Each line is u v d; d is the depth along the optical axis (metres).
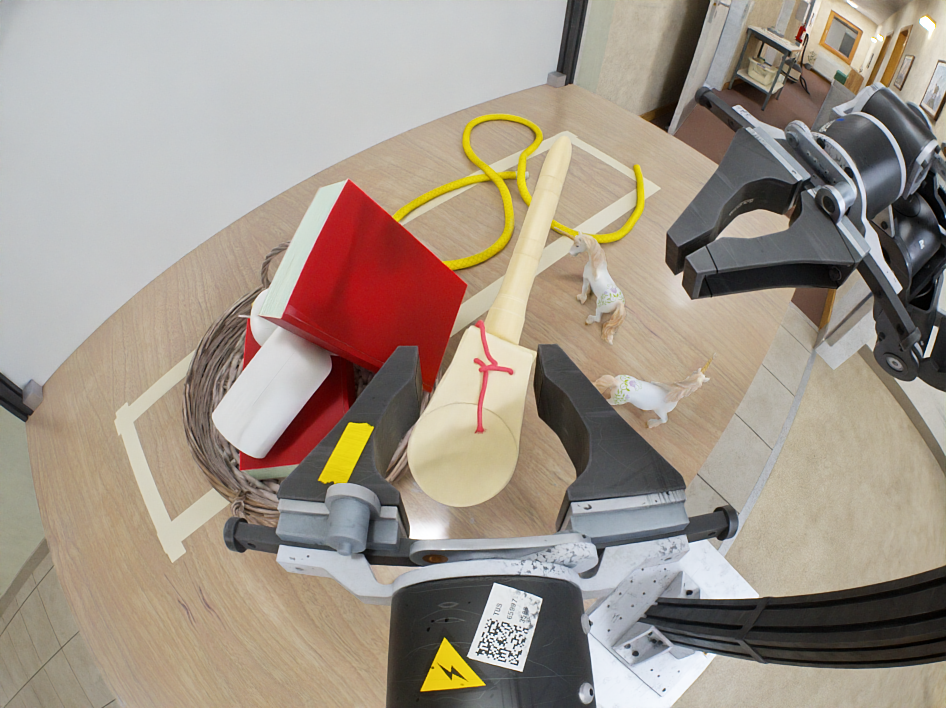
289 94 0.545
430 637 0.078
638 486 0.122
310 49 0.505
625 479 0.125
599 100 0.938
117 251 0.476
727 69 2.800
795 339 1.482
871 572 0.913
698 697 0.786
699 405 0.498
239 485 0.399
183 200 0.530
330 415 0.411
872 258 0.119
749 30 2.450
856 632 0.154
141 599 0.317
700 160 0.823
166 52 0.331
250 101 0.502
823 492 1.122
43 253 0.347
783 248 0.132
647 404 0.430
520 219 0.656
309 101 0.584
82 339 0.494
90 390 0.454
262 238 0.619
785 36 3.671
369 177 0.704
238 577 0.361
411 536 0.406
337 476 0.125
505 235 0.614
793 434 1.249
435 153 0.749
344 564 0.109
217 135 0.501
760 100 3.175
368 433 0.140
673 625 0.451
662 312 0.573
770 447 1.225
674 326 0.562
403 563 0.116
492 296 0.571
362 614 0.358
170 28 0.307
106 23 0.218
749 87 3.378
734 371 0.527
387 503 0.119
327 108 0.621
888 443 1.213
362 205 0.334
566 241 0.635
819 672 0.737
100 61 0.254
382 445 0.150
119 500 0.379
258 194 0.645
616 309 0.497
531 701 0.063
